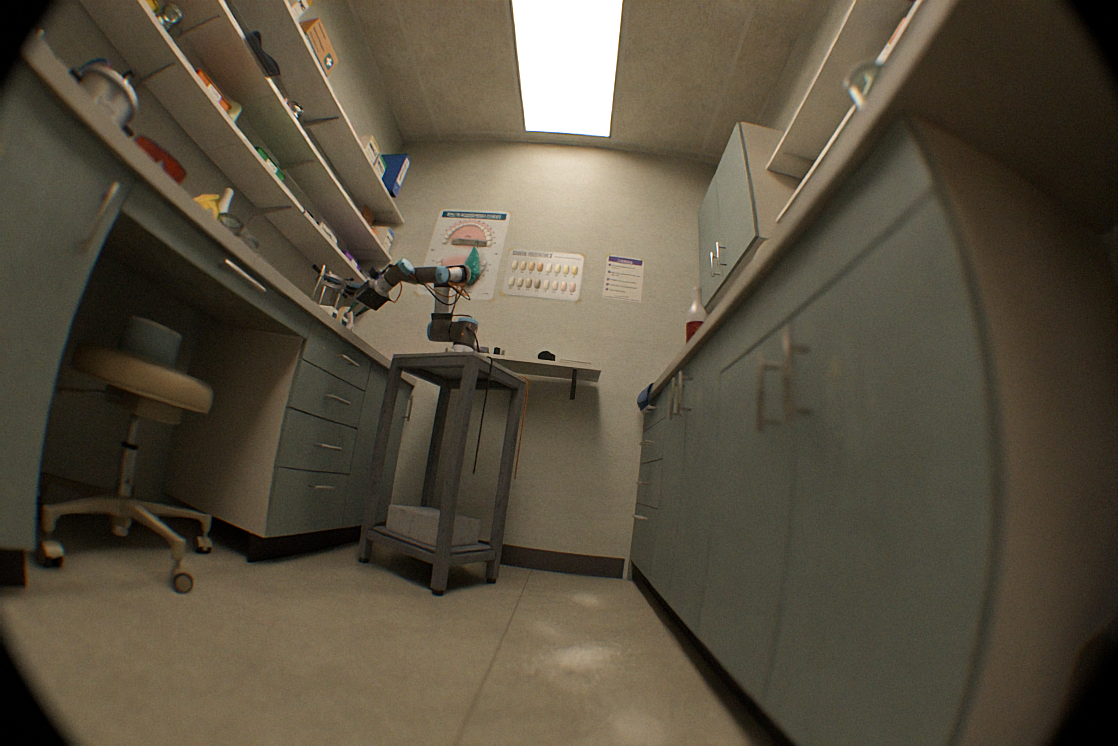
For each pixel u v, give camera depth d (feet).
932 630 0.713
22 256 0.830
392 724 1.476
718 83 6.203
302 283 5.982
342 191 5.483
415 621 3.017
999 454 0.681
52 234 1.003
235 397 3.634
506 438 5.314
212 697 1.091
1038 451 0.665
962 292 0.845
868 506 1.195
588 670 2.555
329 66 4.342
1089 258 0.891
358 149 5.722
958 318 0.864
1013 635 0.516
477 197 8.006
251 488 3.355
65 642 0.708
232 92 3.343
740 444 2.565
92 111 0.993
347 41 5.343
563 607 4.147
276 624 2.145
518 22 5.542
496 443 6.577
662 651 2.990
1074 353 0.750
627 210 7.860
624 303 7.263
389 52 6.110
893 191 1.161
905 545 0.951
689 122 7.280
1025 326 0.780
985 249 0.858
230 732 0.930
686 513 3.522
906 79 0.917
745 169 5.106
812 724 1.046
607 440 6.573
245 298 2.822
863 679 0.906
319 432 4.173
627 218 7.801
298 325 3.633
